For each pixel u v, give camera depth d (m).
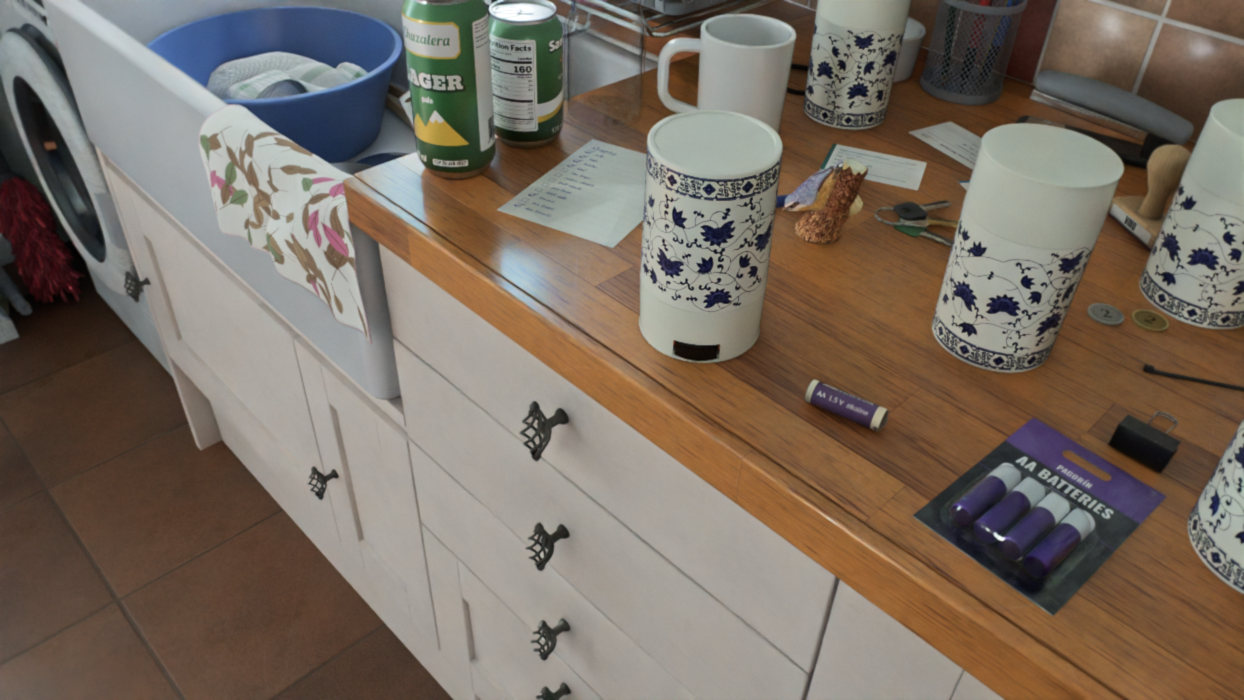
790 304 0.667
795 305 0.667
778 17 1.128
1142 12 0.888
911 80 0.992
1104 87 0.850
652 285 0.594
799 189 0.722
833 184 0.711
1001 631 0.460
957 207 0.785
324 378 1.104
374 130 1.352
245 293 1.194
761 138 0.558
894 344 0.636
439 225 0.733
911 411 0.583
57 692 1.416
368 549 1.279
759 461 0.545
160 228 1.359
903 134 0.889
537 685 1.043
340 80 1.300
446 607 1.132
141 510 1.701
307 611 1.548
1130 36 0.900
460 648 1.160
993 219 0.562
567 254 0.707
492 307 0.688
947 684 0.537
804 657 0.630
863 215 0.768
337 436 1.168
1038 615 0.468
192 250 1.285
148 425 1.872
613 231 0.734
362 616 1.545
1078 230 0.548
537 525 0.777
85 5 1.208
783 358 0.620
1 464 1.774
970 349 0.615
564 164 0.817
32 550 1.621
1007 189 0.547
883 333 0.645
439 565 1.086
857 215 0.768
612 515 0.742
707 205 0.537
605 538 0.764
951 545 0.501
